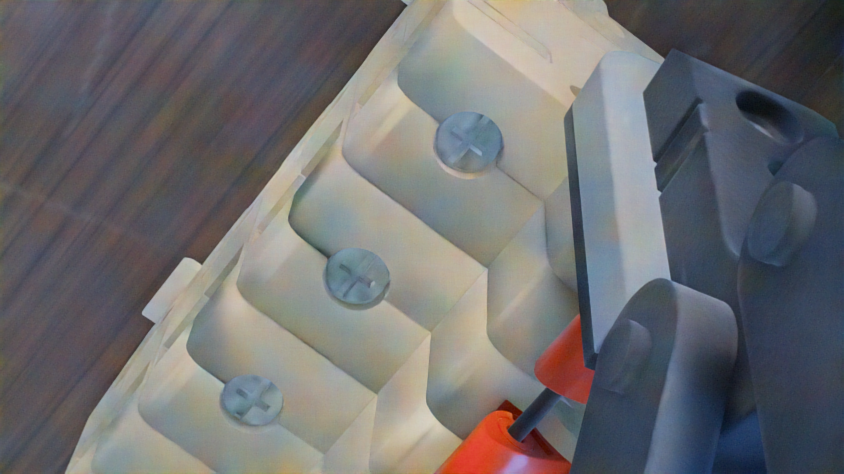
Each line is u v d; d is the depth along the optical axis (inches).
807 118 5.82
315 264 6.79
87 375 9.26
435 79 6.48
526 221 6.65
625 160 5.64
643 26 8.38
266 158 8.72
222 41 8.48
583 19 7.74
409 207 6.67
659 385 4.54
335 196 6.68
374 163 6.62
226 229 8.89
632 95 6.00
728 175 5.27
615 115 5.84
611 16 8.36
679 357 4.55
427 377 6.54
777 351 4.02
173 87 8.59
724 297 4.85
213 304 7.08
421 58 6.50
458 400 6.27
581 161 5.87
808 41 8.38
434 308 6.82
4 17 8.48
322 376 6.97
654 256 5.29
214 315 6.96
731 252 4.92
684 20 8.36
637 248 5.28
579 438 4.91
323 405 7.01
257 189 8.79
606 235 5.40
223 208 8.84
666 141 5.67
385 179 6.64
